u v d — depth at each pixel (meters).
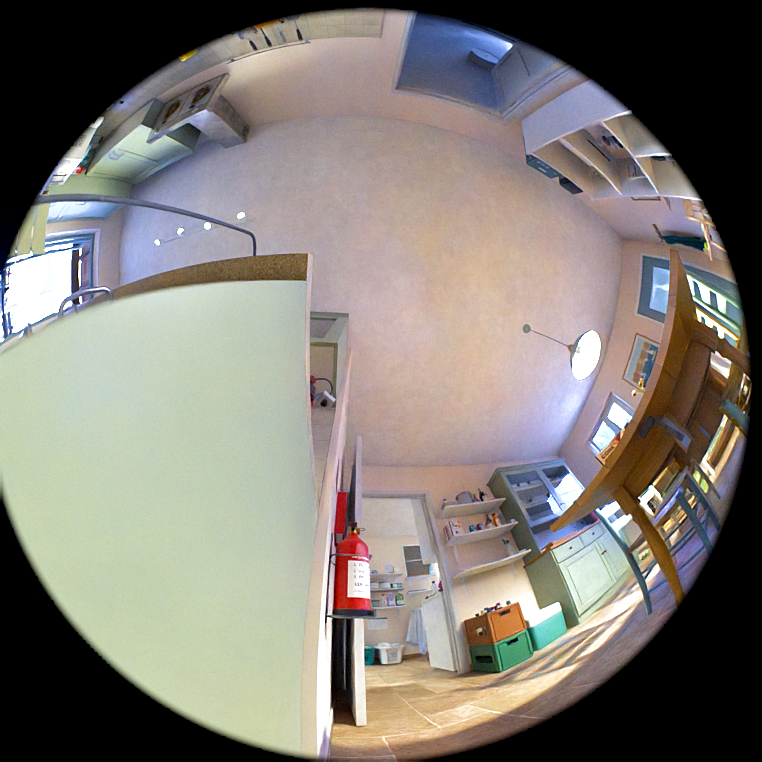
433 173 1.241
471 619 0.870
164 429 0.063
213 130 0.588
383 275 1.695
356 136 1.050
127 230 1.080
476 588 1.226
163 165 0.666
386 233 1.527
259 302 0.146
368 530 3.333
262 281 0.144
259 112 0.658
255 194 1.272
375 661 1.320
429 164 1.196
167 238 1.286
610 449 0.367
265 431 0.182
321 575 0.378
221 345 0.105
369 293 1.763
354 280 1.709
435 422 2.388
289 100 0.593
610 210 0.853
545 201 1.224
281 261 0.258
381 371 2.093
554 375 2.158
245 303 0.125
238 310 0.118
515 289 1.719
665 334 0.156
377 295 1.772
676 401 0.219
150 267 1.408
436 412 2.326
